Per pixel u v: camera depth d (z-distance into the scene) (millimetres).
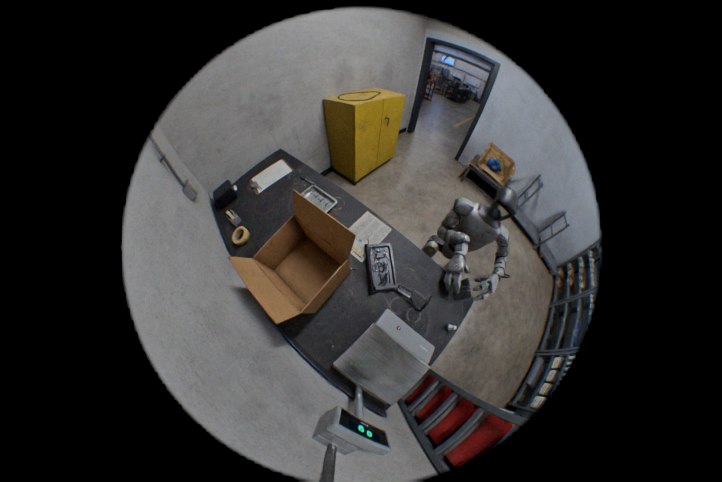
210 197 942
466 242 653
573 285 970
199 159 675
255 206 883
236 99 574
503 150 1593
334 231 522
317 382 456
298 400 288
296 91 901
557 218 1253
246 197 915
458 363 1251
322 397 379
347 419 228
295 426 180
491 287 561
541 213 1586
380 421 399
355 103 1058
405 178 2170
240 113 705
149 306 83
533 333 1251
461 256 637
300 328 638
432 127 3001
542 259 1746
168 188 305
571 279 1013
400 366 499
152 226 167
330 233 543
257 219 846
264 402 195
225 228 820
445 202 2035
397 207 1959
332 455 118
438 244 1000
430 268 761
